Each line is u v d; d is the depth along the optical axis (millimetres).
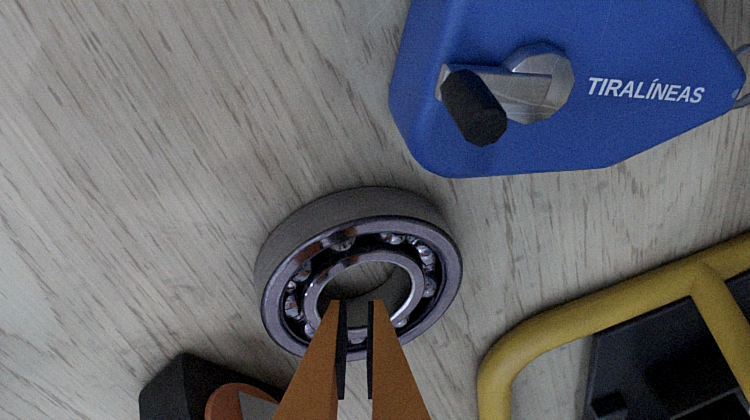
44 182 215
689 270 329
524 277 313
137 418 304
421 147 210
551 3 188
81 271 242
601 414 368
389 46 219
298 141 233
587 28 196
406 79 210
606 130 225
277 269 242
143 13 190
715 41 213
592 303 325
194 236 246
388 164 249
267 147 231
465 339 331
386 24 213
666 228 320
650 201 304
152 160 222
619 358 350
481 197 273
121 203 229
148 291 257
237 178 235
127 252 243
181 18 194
